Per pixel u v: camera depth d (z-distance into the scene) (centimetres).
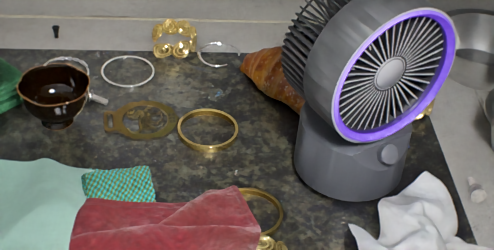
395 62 84.4
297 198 92.8
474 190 93.4
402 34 82.5
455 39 86.1
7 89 99.7
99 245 82.5
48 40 113.5
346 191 91.1
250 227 86.3
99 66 109.4
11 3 116.1
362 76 83.2
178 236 84.4
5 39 113.0
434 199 87.2
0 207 87.9
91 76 107.6
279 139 100.4
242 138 100.1
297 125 102.7
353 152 88.3
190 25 114.5
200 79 108.7
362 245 82.1
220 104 104.9
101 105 103.2
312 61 82.3
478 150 101.5
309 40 89.0
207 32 117.6
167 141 98.8
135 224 87.2
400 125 89.7
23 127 99.0
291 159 97.8
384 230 87.5
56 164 93.2
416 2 80.9
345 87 82.5
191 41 111.2
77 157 95.6
